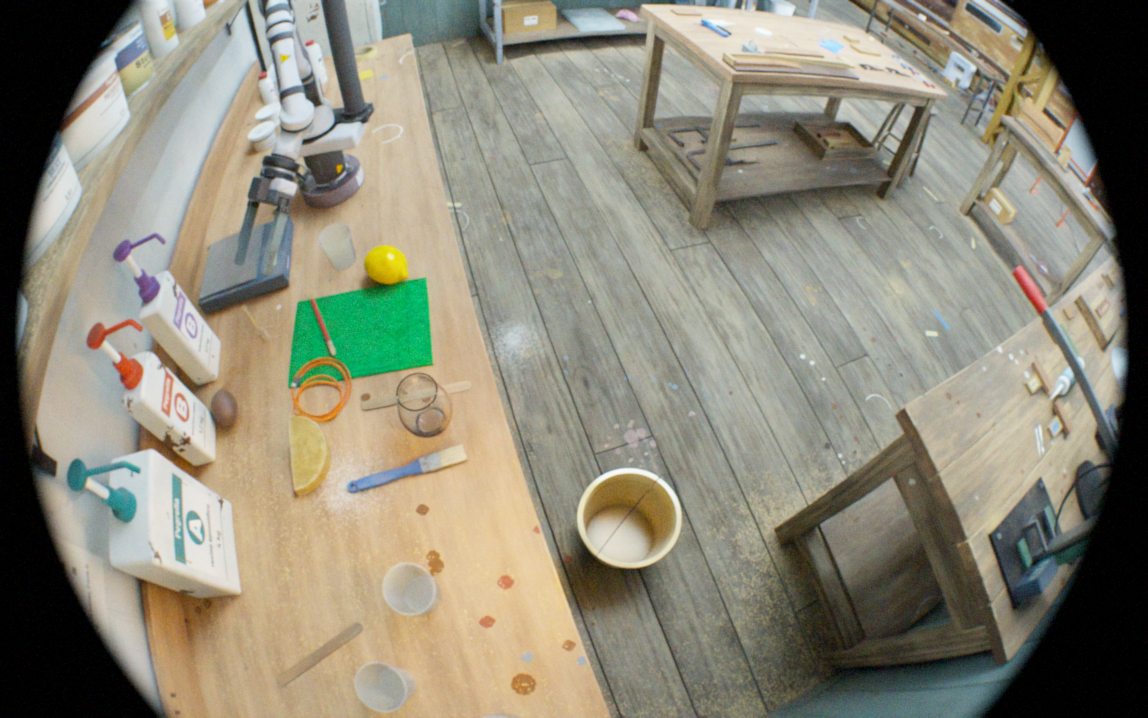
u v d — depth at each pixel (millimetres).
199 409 719
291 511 703
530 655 610
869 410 1825
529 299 2079
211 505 620
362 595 640
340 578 651
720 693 1245
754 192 2270
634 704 1235
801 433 1770
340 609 623
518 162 2603
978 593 636
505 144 2702
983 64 3101
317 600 626
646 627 1383
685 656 1325
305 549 670
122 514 418
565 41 3622
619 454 1718
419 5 3273
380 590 648
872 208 2582
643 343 1976
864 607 1222
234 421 765
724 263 2244
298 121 649
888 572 1281
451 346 894
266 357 864
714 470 1689
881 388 1885
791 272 2229
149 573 437
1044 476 733
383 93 1432
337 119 1001
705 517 1593
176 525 498
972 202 2562
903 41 5221
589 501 1418
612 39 3687
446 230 1058
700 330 2020
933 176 2923
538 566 687
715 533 1561
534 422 1776
